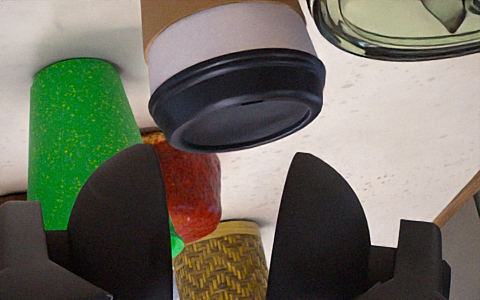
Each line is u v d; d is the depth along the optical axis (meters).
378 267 0.139
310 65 0.331
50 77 0.495
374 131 0.715
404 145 0.762
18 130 0.573
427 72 0.626
